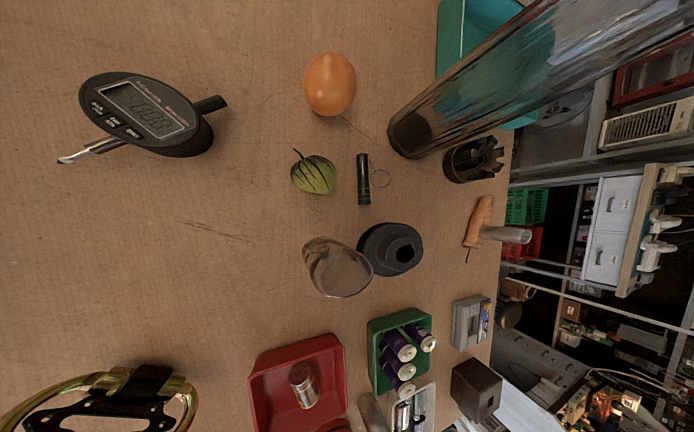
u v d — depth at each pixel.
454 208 0.261
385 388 0.220
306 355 0.169
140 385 0.127
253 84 0.146
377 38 0.181
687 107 0.777
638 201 0.765
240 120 0.146
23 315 0.116
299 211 0.175
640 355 1.127
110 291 0.130
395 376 0.210
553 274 1.053
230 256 0.157
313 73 0.124
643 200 0.754
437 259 0.262
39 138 0.108
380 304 0.232
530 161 1.538
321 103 0.138
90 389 0.116
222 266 0.156
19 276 0.113
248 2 0.138
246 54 0.142
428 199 0.239
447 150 0.240
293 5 0.149
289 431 0.180
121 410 0.116
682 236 0.972
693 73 0.774
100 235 0.124
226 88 0.140
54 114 0.109
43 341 0.121
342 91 0.132
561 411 0.945
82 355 0.129
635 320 1.131
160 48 0.123
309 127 0.168
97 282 0.127
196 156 0.138
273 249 0.170
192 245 0.145
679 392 0.888
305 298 0.190
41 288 0.117
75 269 0.122
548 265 1.487
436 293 0.272
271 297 0.176
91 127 0.116
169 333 0.148
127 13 0.115
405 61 0.197
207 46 0.132
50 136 0.110
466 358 0.331
